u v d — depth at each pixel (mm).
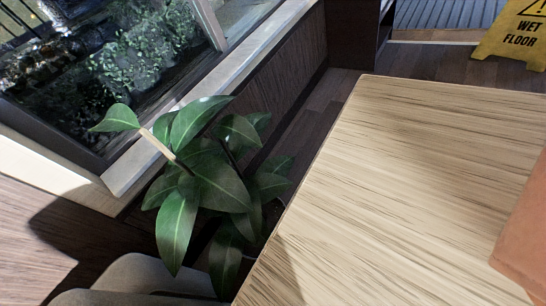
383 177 187
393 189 178
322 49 1479
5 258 477
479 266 134
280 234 184
